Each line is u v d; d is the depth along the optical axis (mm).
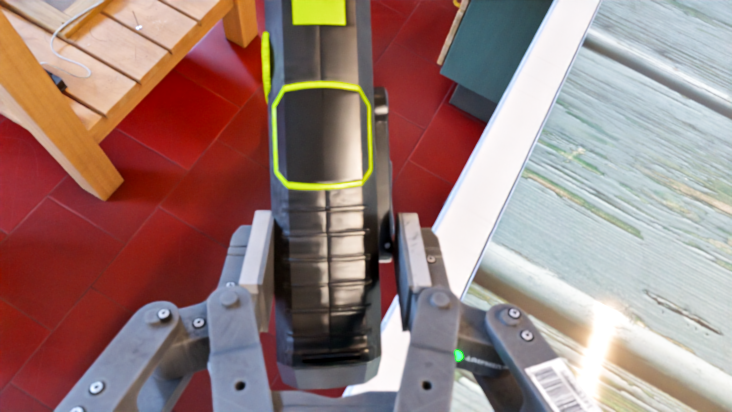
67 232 961
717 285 301
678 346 281
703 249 310
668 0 404
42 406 836
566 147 328
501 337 125
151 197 1013
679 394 270
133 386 111
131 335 121
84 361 872
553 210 307
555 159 323
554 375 116
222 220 1014
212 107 1120
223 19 1145
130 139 1060
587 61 363
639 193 321
